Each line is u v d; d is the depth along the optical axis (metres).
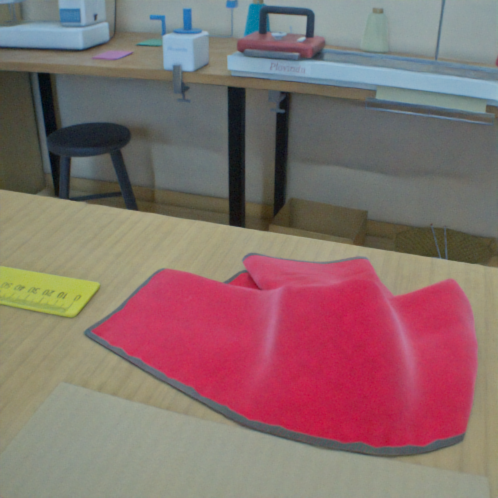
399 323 0.273
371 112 2.011
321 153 2.133
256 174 2.241
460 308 0.294
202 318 0.291
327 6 1.867
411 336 0.273
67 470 0.209
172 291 0.309
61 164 1.765
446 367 0.258
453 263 0.373
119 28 2.075
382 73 1.311
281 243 0.385
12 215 0.402
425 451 0.230
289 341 0.249
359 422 0.230
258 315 0.281
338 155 2.121
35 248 0.362
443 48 1.843
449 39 1.824
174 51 1.426
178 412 0.245
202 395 0.253
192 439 0.229
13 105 2.183
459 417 0.243
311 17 1.394
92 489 0.202
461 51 1.834
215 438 0.230
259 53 1.340
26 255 0.354
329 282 0.309
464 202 2.089
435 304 0.293
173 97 2.164
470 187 2.055
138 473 0.211
